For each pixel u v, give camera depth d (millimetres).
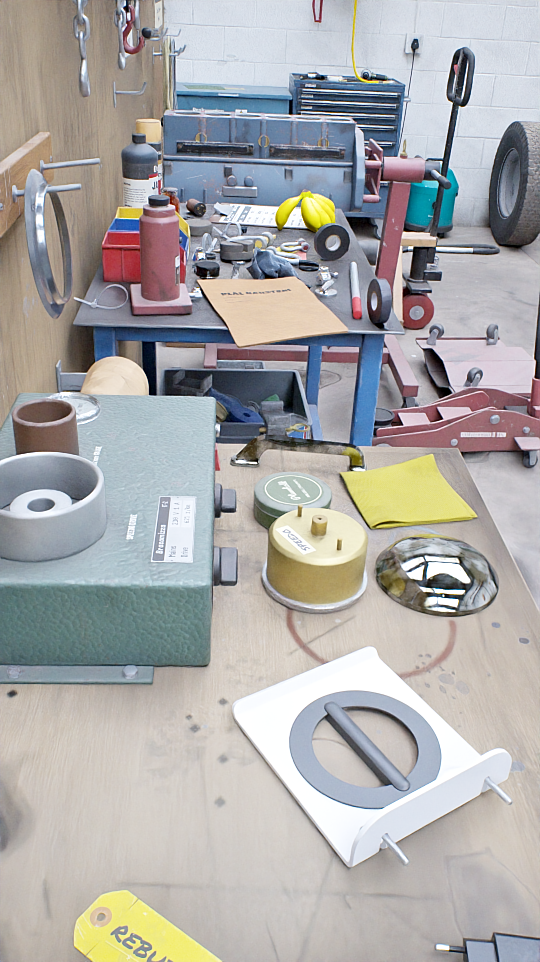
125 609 717
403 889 577
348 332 1535
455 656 785
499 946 520
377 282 1531
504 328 4219
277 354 3416
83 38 1327
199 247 1832
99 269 1788
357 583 838
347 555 810
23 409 873
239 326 1515
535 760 681
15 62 1139
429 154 5813
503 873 591
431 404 3048
